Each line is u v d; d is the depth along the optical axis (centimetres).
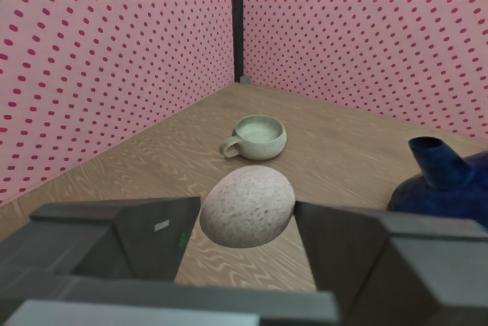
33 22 27.3
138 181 36.0
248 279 23.3
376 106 52.3
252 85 72.3
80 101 35.7
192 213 12.0
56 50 30.4
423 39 39.9
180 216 9.8
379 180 35.1
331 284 7.4
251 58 67.7
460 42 37.1
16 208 31.8
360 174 36.4
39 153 33.6
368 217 5.2
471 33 35.7
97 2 32.2
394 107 49.9
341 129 48.3
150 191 34.1
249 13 59.0
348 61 50.3
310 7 48.6
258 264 24.6
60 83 32.3
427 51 40.5
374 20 42.7
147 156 41.5
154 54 44.0
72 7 30.0
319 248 8.7
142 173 37.6
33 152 32.9
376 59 46.5
